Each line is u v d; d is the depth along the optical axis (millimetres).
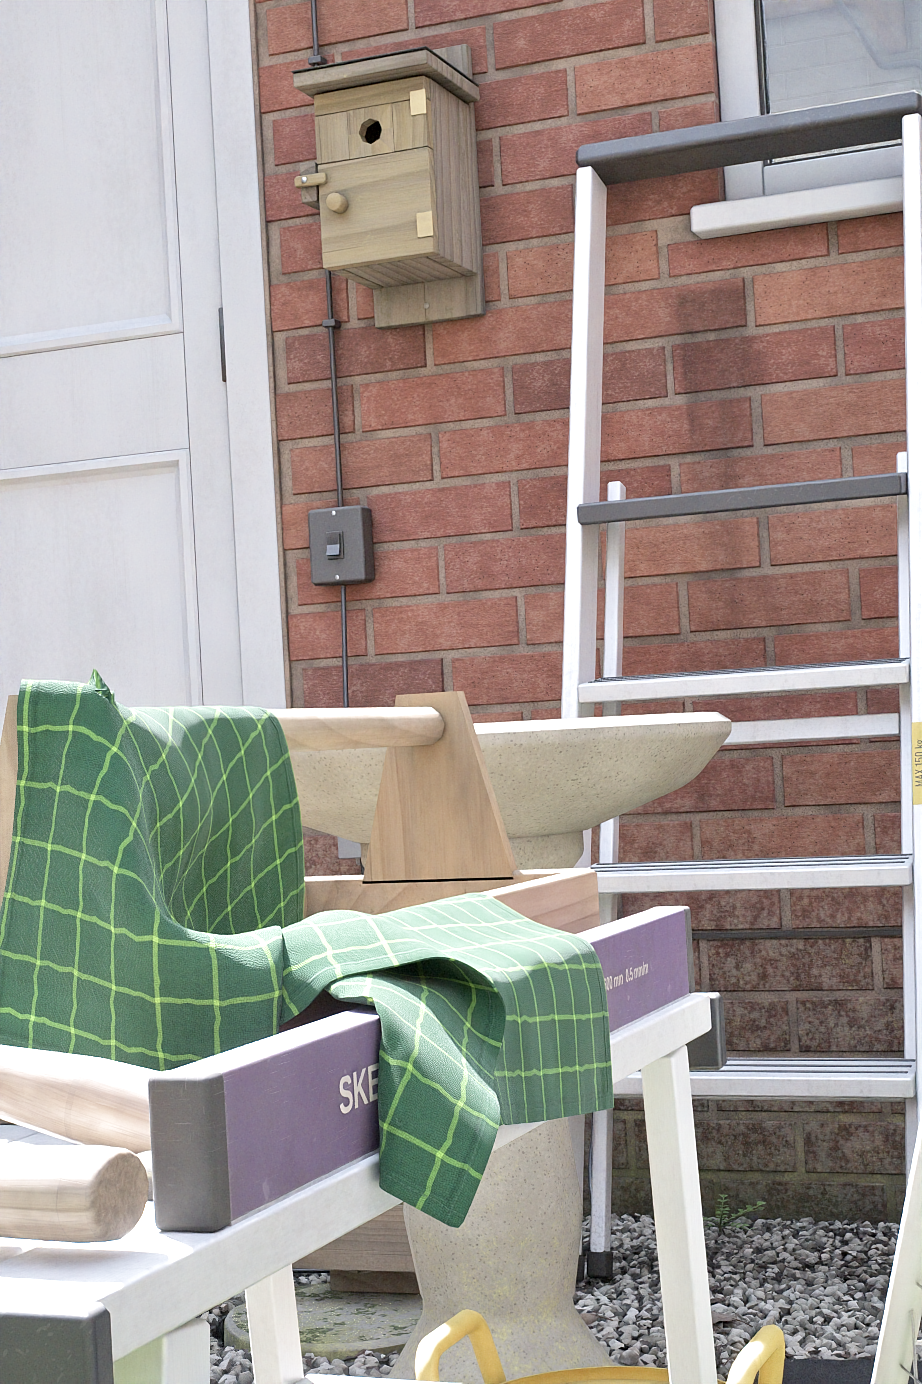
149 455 2935
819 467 2587
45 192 3013
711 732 1710
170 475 2937
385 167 2613
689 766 1722
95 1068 806
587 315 2564
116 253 2970
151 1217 718
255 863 1070
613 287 2687
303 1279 2422
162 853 939
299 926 888
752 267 2622
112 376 2962
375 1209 796
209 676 2903
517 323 2732
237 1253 695
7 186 3036
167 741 957
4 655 3035
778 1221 2585
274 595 2854
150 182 2950
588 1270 2337
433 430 2777
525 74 2732
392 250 2609
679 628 2652
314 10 2822
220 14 2888
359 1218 782
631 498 2674
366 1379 1298
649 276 2667
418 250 2597
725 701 2629
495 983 934
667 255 2662
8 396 3024
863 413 2568
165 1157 693
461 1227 1737
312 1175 757
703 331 2643
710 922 2635
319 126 2647
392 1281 2329
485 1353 1480
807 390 2593
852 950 2570
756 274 2620
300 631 2844
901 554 2404
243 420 2872
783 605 2603
